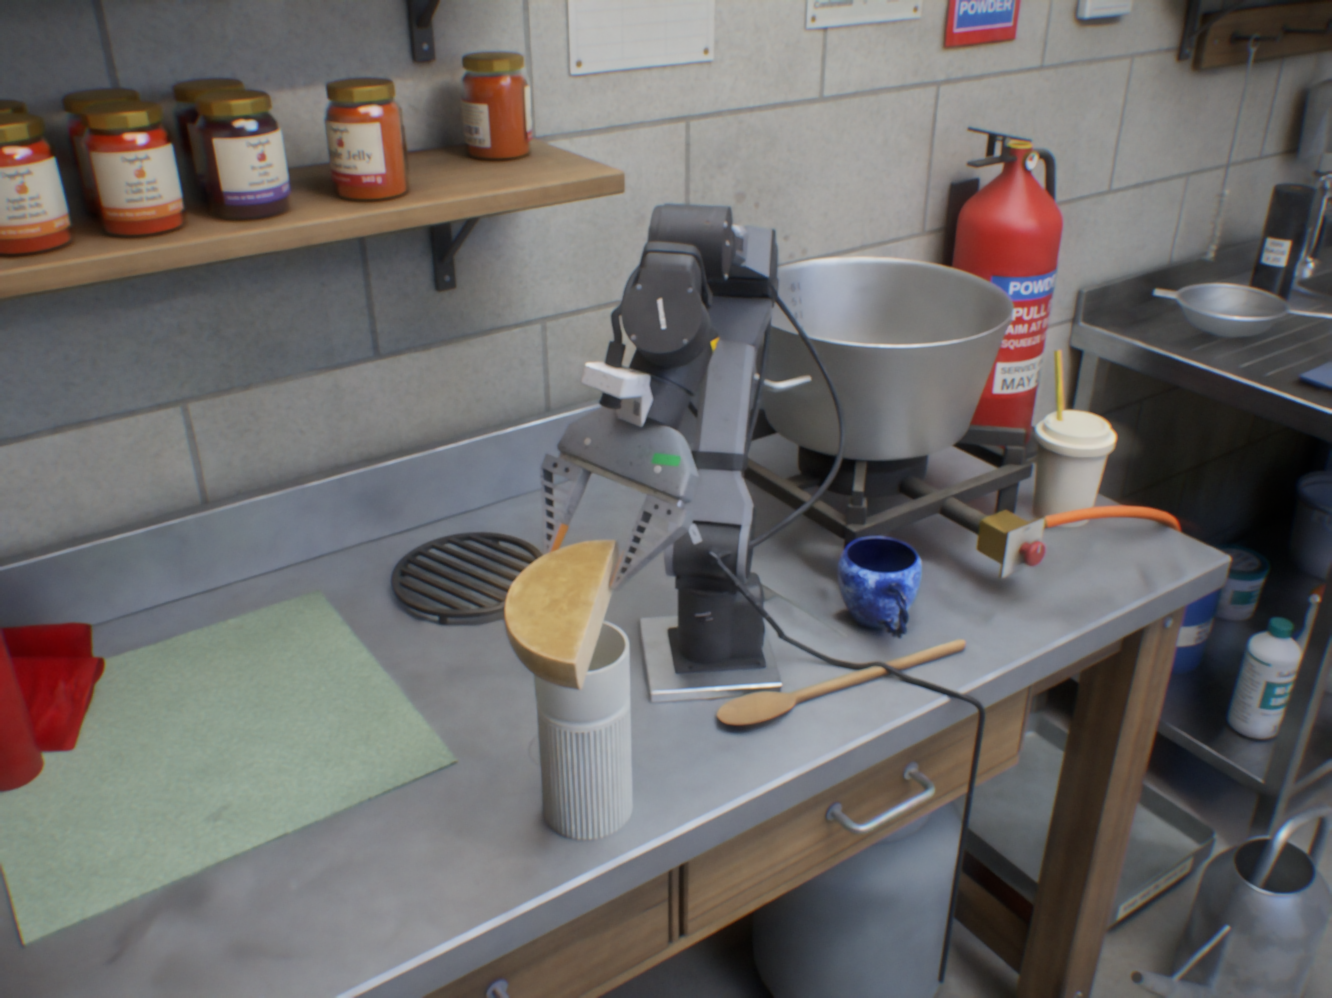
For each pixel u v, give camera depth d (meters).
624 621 1.333
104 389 1.260
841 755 1.145
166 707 1.198
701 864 1.148
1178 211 2.223
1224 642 2.490
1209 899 1.857
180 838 1.040
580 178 1.227
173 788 1.095
